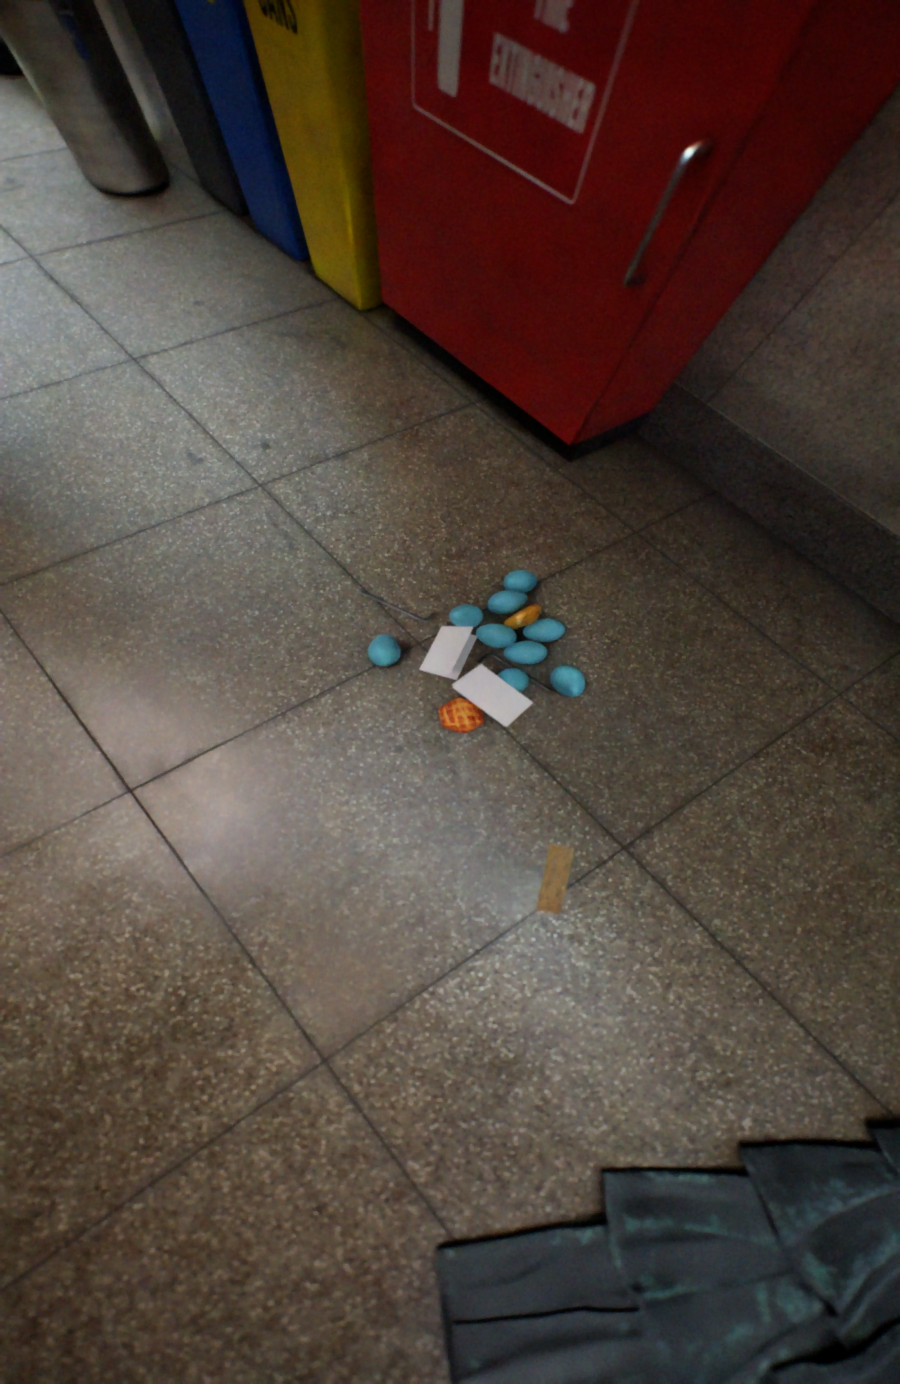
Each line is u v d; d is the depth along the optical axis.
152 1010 0.486
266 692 0.617
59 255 0.912
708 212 0.400
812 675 0.673
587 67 0.382
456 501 0.750
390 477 0.760
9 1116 0.449
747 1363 0.403
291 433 0.781
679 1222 0.436
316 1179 0.445
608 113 0.394
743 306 0.576
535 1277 0.425
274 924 0.520
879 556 0.660
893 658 0.691
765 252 0.504
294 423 0.790
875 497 0.617
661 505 0.771
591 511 0.758
